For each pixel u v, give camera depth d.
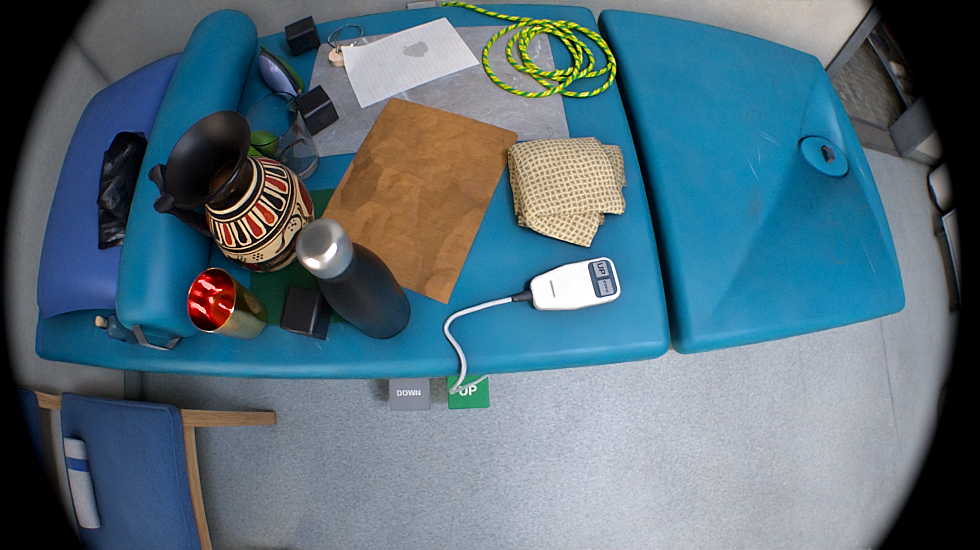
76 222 0.503
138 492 0.558
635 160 0.641
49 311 0.513
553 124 0.652
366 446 1.065
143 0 0.636
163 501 0.561
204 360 0.550
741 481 1.021
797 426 1.057
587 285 0.561
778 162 0.647
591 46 0.706
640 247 0.598
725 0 0.836
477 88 0.671
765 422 1.067
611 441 1.069
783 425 1.061
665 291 0.621
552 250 0.596
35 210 0.609
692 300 0.577
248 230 0.453
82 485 0.513
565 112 0.660
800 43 0.915
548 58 0.692
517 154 0.600
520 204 0.598
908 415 1.027
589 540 0.993
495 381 1.115
